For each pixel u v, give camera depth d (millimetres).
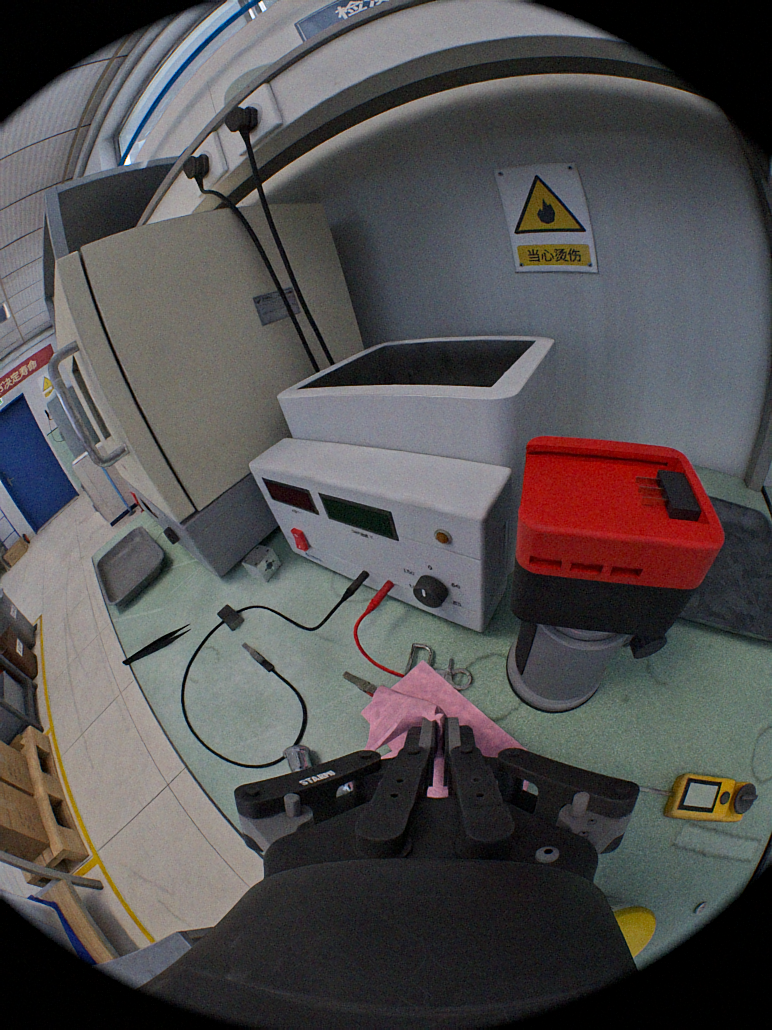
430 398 226
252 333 361
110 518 2589
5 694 817
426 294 496
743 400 243
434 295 489
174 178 276
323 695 269
